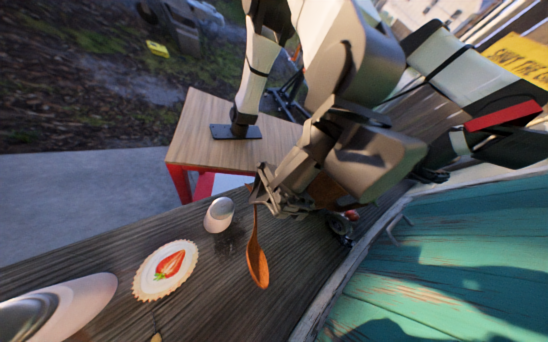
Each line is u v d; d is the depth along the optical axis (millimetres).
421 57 411
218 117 586
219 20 2015
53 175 995
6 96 1124
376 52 129
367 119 168
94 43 1536
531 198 414
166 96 1550
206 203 348
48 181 977
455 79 388
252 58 327
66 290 191
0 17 1357
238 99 434
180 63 1872
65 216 928
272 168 225
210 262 301
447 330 221
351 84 130
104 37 1611
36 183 963
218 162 484
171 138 1342
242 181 1131
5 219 882
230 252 320
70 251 259
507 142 367
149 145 1244
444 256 321
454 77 388
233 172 520
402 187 782
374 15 156
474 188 560
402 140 119
